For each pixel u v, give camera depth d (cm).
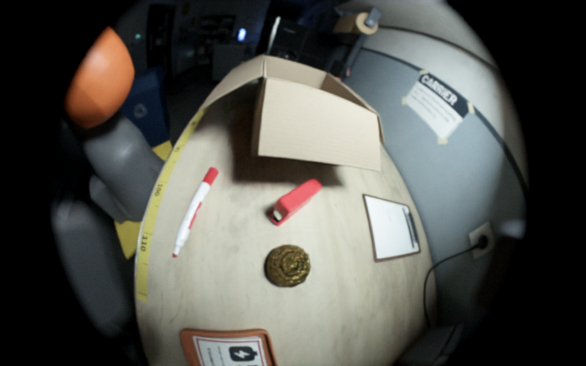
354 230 25.3
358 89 69.9
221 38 245.6
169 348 5.3
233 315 12.5
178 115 149.9
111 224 54.9
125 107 55.2
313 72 37.1
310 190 22.0
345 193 30.0
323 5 97.2
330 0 76.2
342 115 18.9
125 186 18.1
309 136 17.2
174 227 16.1
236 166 25.5
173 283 11.9
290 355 10.3
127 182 18.3
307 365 9.3
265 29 479.9
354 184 32.7
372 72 56.0
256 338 11.0
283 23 68.4
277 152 16.0
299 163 30.8
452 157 24.4
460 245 18.4
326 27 100.1
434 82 24.3
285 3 214.9
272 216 21.4
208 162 24.1
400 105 43.7
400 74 39.0
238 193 22.7
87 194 43.9
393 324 14.6
